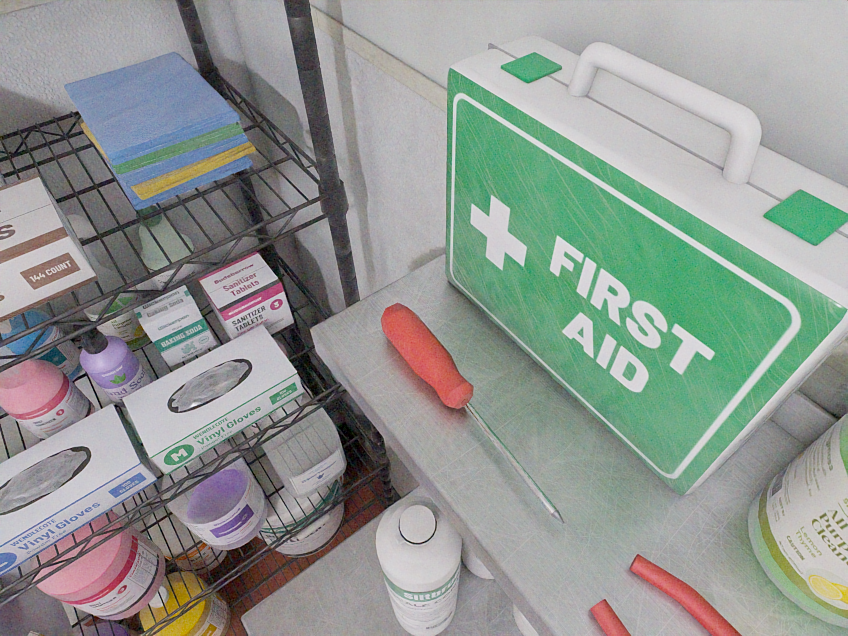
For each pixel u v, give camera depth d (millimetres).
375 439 1160
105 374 831
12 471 772
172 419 820
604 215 281
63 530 764
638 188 256
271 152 1045
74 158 844
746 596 313
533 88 308
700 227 239
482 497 353
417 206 667
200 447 838
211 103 635
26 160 806
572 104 296
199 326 938
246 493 1062
